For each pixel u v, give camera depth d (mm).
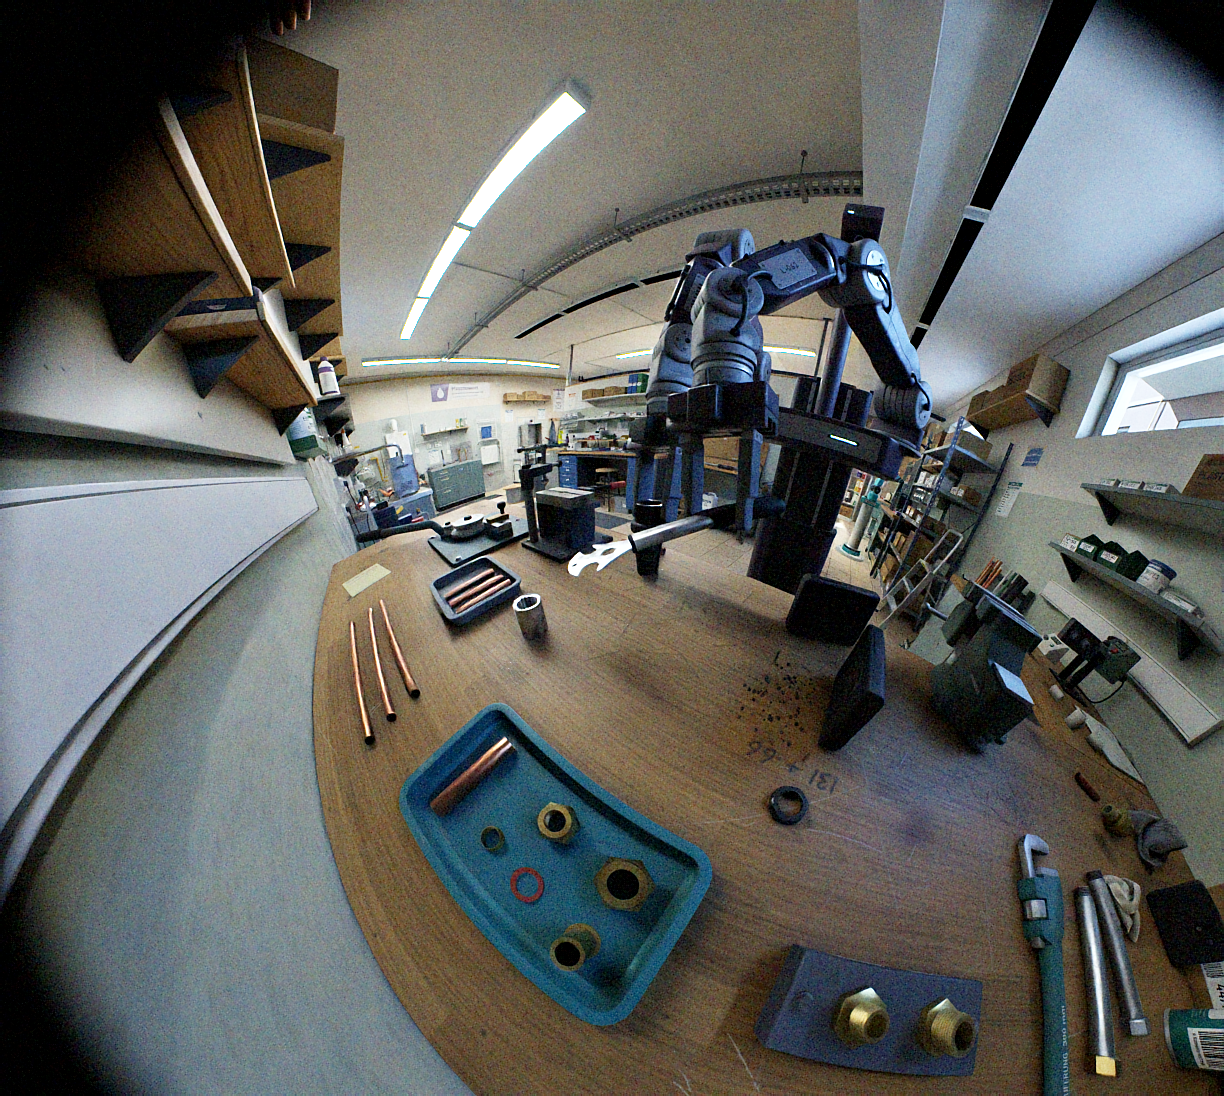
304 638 143
